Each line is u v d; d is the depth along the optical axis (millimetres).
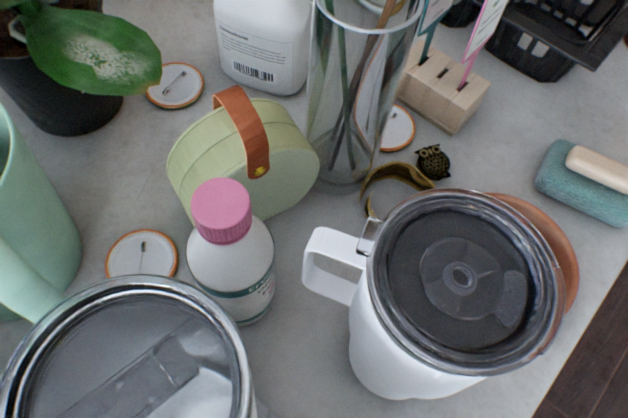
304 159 383
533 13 571
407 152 477
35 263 340
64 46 351
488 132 493
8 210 290
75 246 394
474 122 498
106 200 437
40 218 327
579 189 437
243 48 457
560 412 1079
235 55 470
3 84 402
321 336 390
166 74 501
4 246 268
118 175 450
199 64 516
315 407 366
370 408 367
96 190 441
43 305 292
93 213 431
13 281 266
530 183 467
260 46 447
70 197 437
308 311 399
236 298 326
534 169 474
